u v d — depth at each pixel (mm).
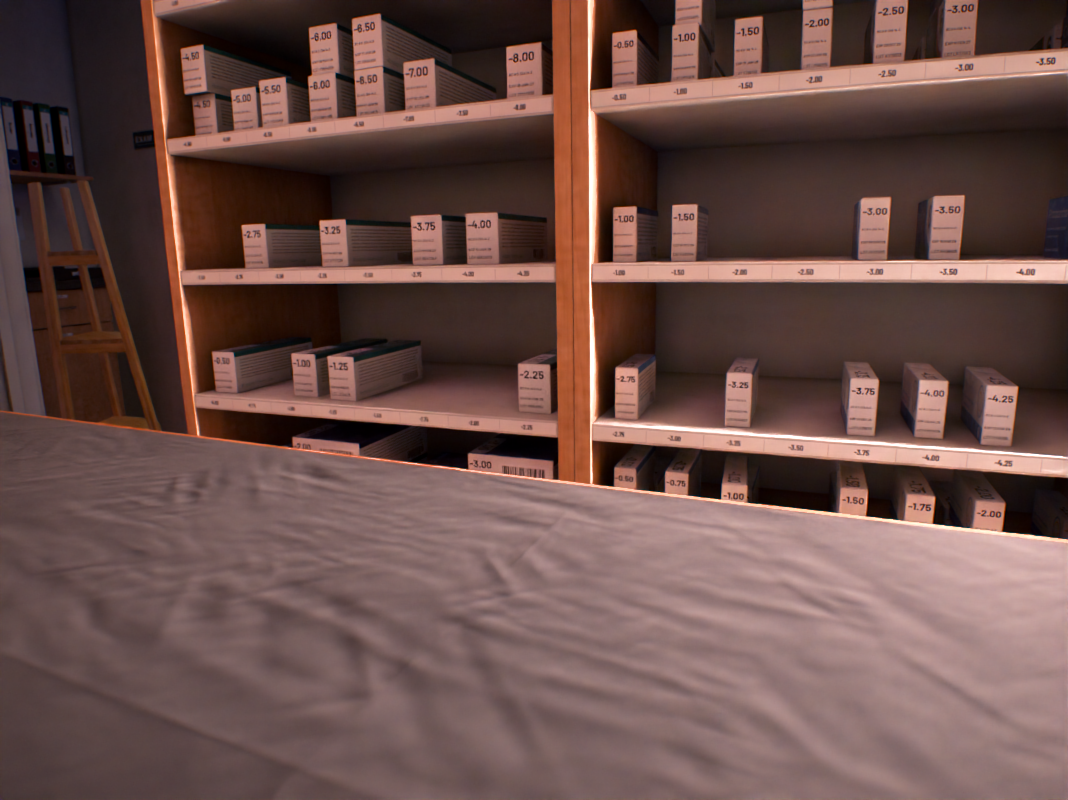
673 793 228
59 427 752
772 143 877
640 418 725
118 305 2420
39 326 2932
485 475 562
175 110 851
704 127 753
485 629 333
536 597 362
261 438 1026
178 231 868
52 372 2997
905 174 840
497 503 499
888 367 889
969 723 256
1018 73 523
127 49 3173
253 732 262
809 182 881
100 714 272
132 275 3432
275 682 293
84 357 3134
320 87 774
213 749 252
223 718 270
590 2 633
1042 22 759
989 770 232
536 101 666
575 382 705
